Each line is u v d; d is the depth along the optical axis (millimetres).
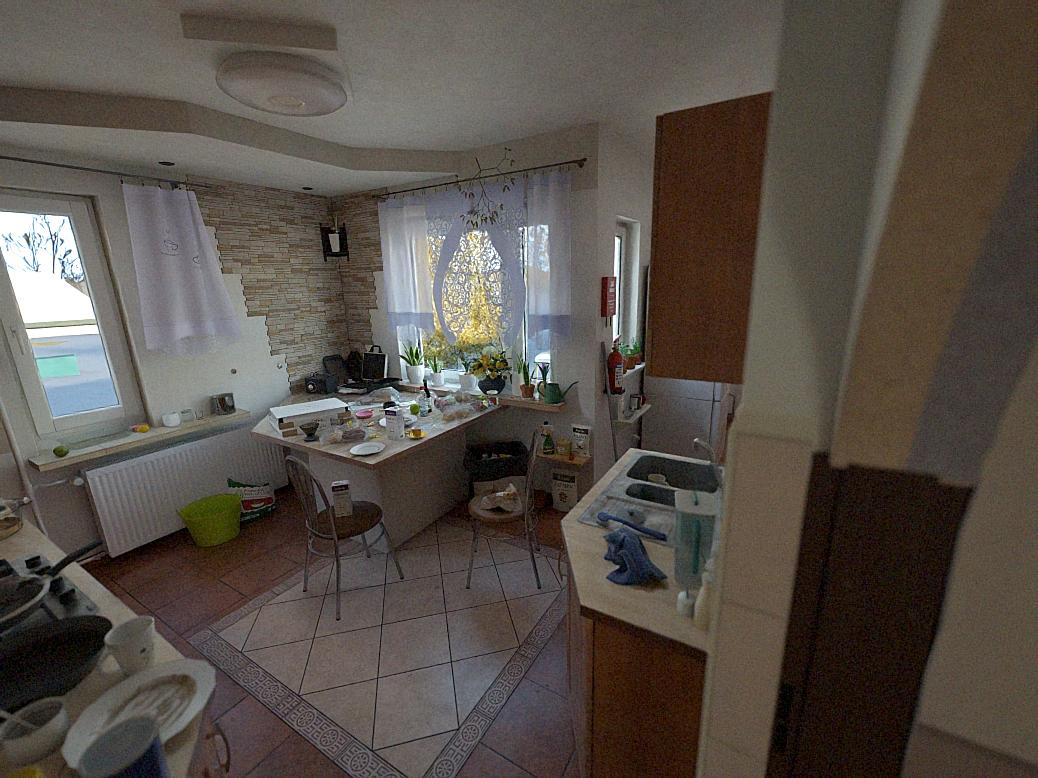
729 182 1141
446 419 3067
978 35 263
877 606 522
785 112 478
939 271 373
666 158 1203
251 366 3589
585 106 2453
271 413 3083
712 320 1237
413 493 3062
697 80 2166
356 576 2704
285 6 1501
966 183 325
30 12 1494
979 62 273
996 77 276
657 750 1206
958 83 285
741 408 570
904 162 331
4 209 2459
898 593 507
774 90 479
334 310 4171
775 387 544
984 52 268
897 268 385
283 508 3559
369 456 2470
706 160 1156
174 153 2597
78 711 945
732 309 1205
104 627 1119
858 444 493
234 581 2690
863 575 522
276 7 1505
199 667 1020
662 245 1259
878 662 535
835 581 539
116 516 2843
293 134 2719
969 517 507
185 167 2901
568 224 2874
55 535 2705
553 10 1567
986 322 382
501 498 2528
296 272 3819
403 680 1987
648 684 1171
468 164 3220
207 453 3259
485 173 3166
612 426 3208
